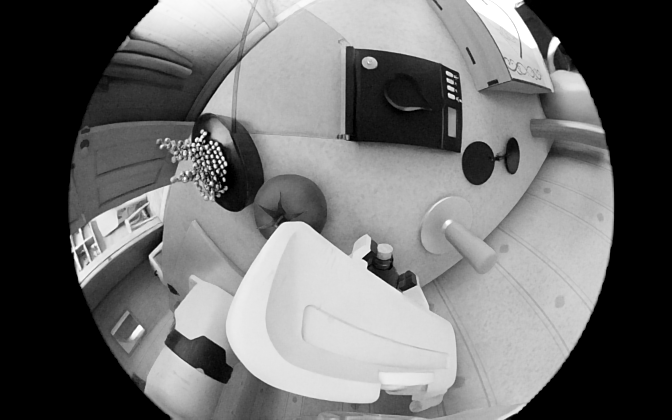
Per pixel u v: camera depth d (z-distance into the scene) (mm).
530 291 65
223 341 129
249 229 153
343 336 52
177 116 586
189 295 151
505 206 134
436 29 72
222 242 163
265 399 125
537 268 71
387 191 135
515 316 64
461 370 65
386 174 130
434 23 69
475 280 136
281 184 96
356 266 85
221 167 99
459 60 84
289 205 95
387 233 149
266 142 123
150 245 1014
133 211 827
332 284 66
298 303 50
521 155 109
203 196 82
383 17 74
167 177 809
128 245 576
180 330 96
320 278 65
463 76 90
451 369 60
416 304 96
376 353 53
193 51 311
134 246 683
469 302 122
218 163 98
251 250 163
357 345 52
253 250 163
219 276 176
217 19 235
